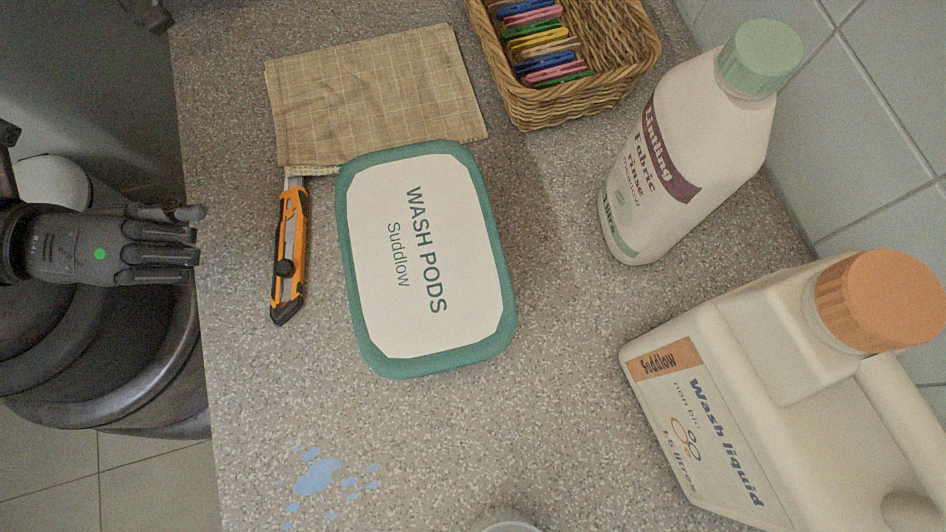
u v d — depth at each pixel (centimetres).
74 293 73.8
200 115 56.0
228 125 55.6
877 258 21.8
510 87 47.0
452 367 35.6
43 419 84.5
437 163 41.1
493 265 38.2
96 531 122.9
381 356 35.9
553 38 57.6
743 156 31.4
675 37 59.8
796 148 49.4
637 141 39.4
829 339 23.4
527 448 44.5
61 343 71.2
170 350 88.4
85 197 113.3
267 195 52.8
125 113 118.0
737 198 52.7
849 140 43.4
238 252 50.6
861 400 27.5
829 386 25.5
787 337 24.4
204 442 129.8
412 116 55.1
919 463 22.2
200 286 49.4
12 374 69.7
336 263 50.3
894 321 20.9
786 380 25.7
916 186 38.8
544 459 44.2
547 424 45.2
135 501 125.1
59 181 112.4
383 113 55.3
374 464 44.1
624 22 52.2
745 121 29.7
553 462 44.1
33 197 110.1
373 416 45.4
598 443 44.7
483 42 54.3
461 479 43.7
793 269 28.7
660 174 36.3
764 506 30.0
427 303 37.2
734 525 42.5
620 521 42.6
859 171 43.3
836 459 26.5
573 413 45.5
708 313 29.5
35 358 70.5
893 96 38.7
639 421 45.3
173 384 90.5
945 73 34.7
